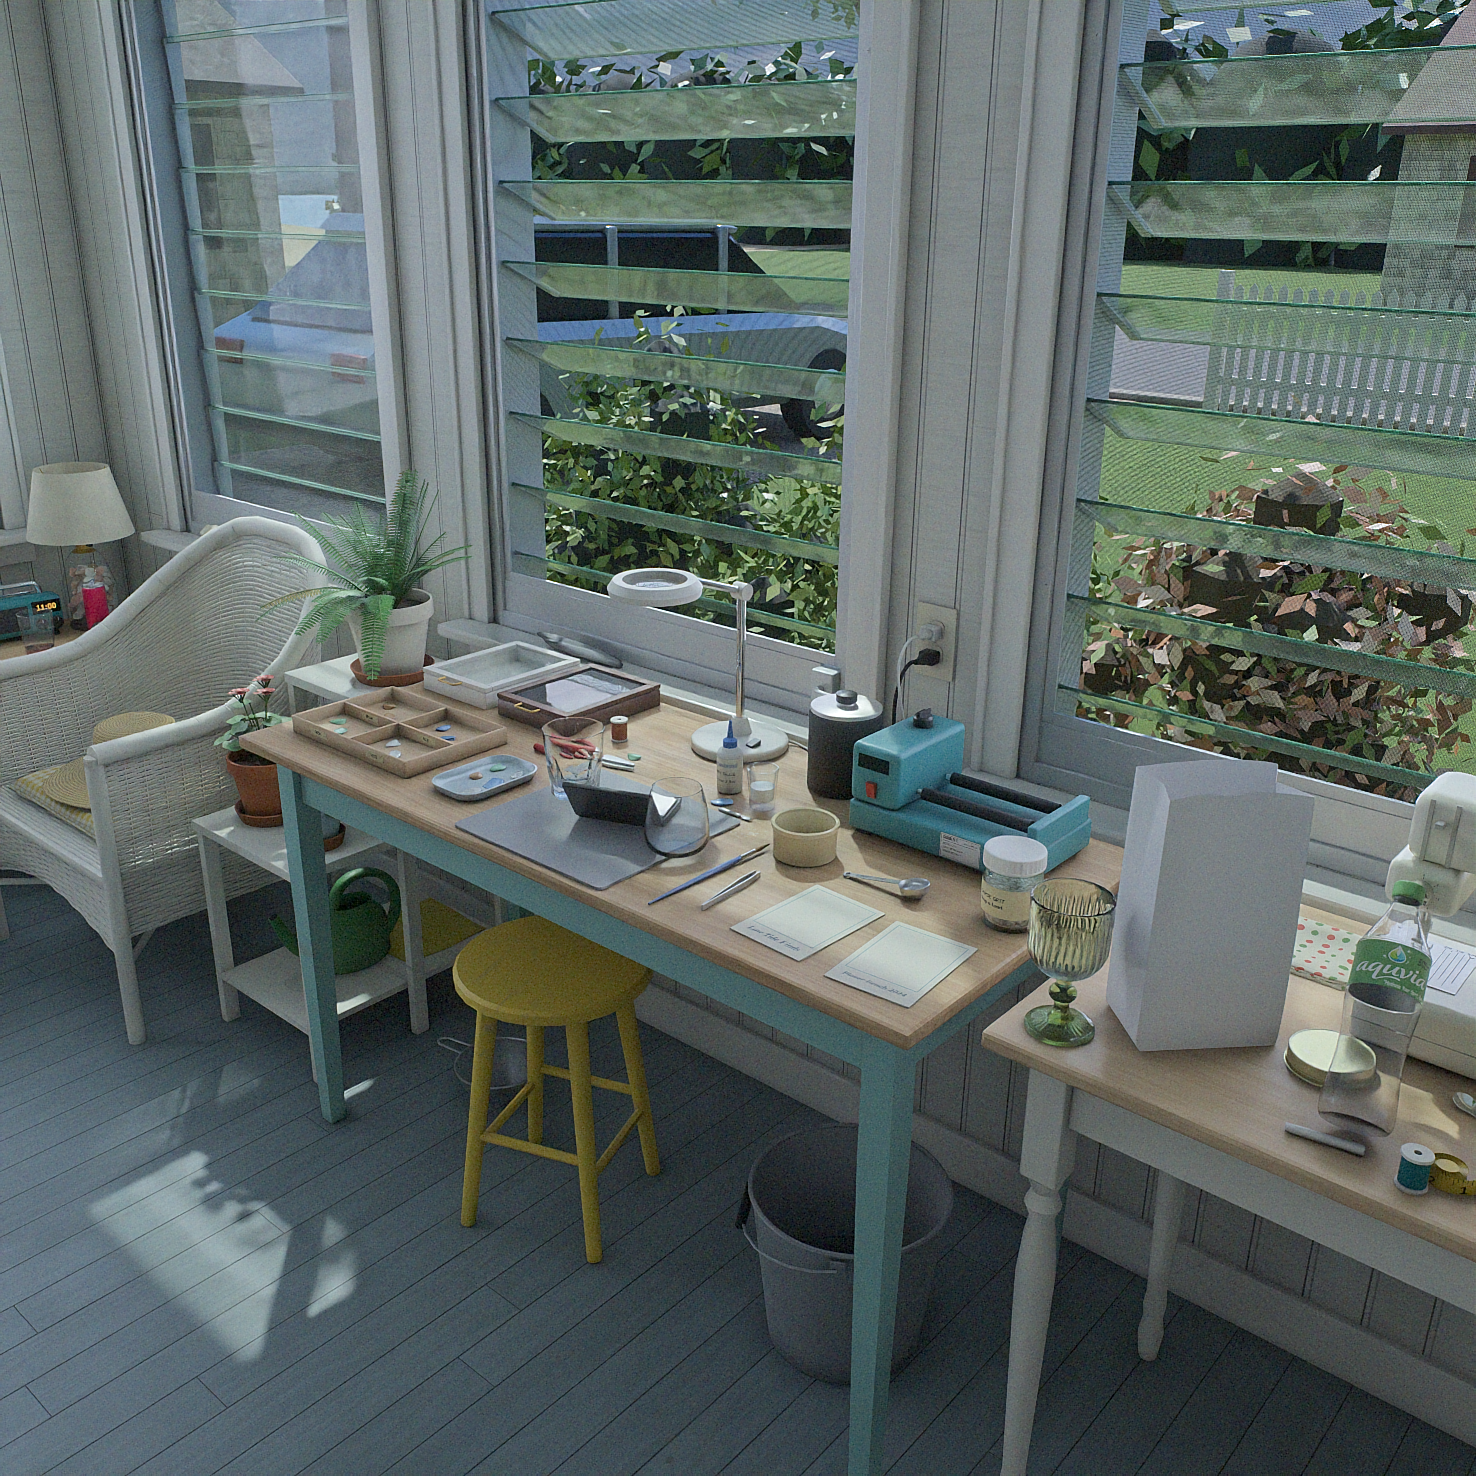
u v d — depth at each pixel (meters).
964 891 1.773
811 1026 1.635
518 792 2.053
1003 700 2.059
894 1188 1.620
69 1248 2.208
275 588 3.091
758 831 1.935
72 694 3.109
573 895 1.782
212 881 2.707
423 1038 2.767
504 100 2.500
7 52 3.312
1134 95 1.812
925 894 1.740
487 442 2.703
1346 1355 1.973
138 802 2.632
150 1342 2.029
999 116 1.844
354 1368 1.988
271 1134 2.480
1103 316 1.839
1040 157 1.804
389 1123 2.513
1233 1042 1.450
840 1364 1.950
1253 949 1.409
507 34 2.404
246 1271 2.165
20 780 2.946
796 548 4.741
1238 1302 2.069
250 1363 1.995
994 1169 2.315
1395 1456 1.866
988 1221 2.288
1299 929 1.672
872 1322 1.687
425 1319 2.076
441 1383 1.965
